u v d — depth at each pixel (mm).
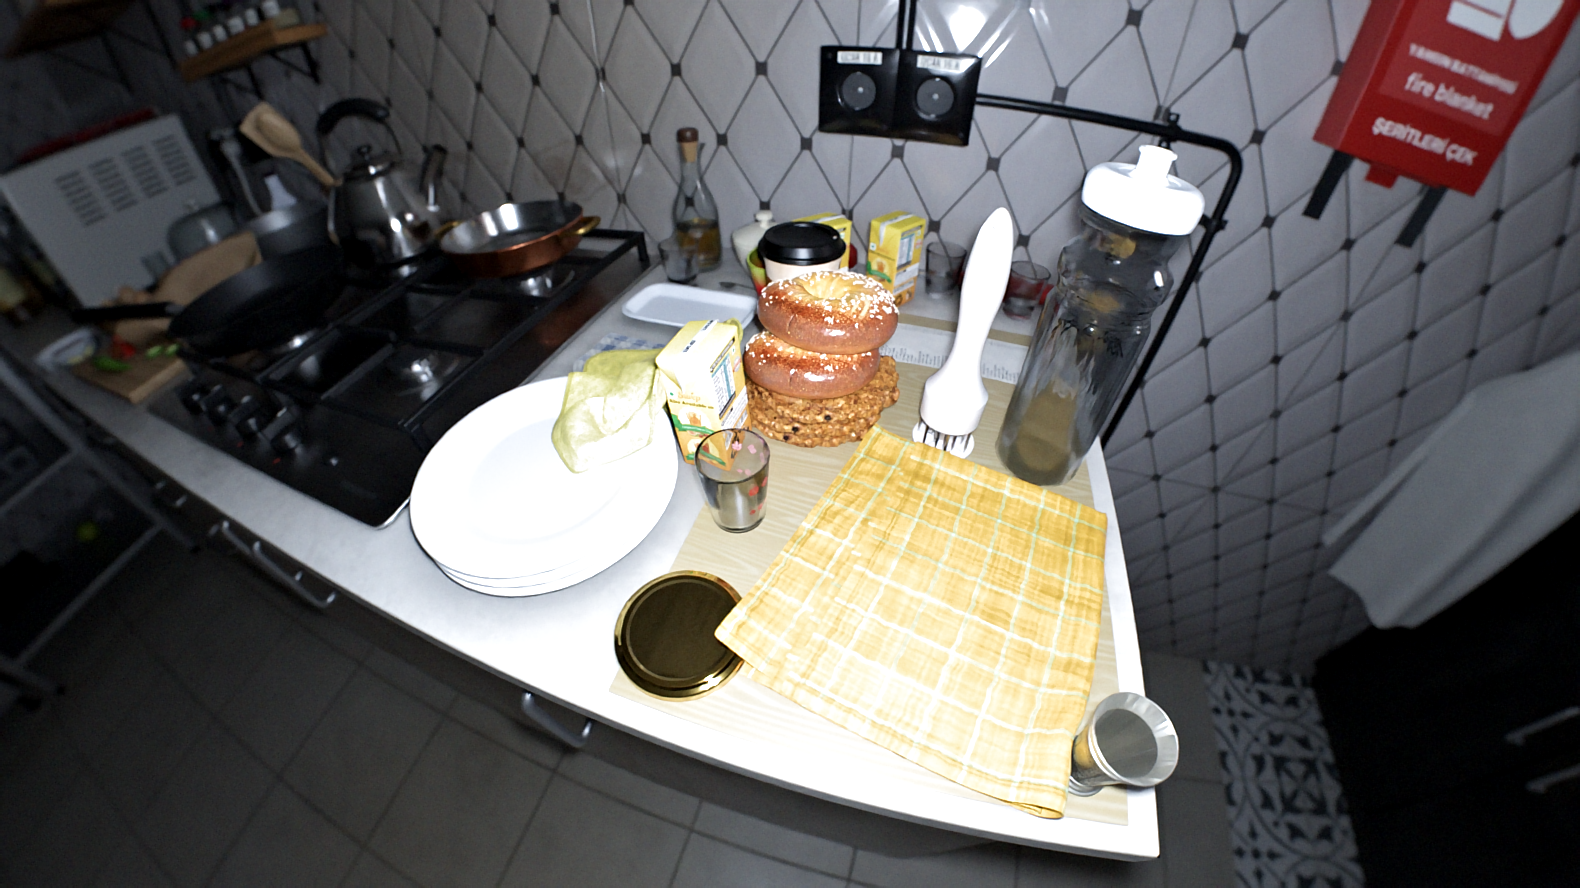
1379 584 664
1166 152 233
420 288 556
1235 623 968
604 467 355
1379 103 327
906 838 521
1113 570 323
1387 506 640
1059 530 343
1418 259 427
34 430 930
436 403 390
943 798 225
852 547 337
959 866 818
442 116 676
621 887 784
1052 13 421
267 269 546
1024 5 424
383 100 676
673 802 909
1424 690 666
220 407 421
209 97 741
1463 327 446
